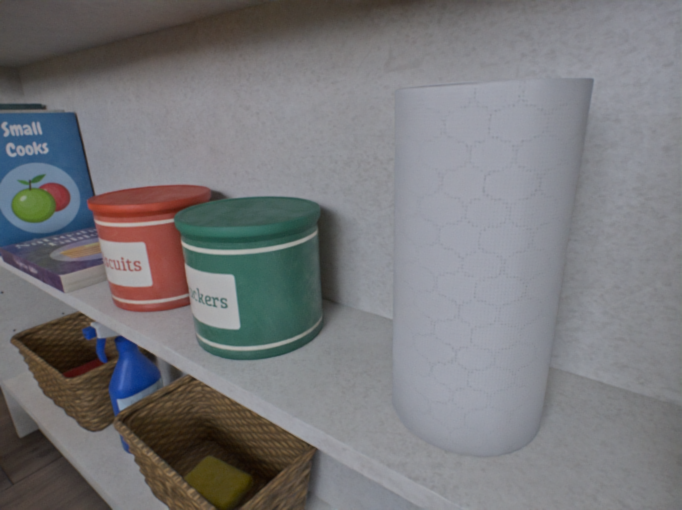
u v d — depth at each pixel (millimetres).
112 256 473
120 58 636
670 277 294
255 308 369
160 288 481
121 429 601
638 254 302
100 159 769
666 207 285
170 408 695
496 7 313
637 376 325
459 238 229
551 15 293
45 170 747
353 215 449
